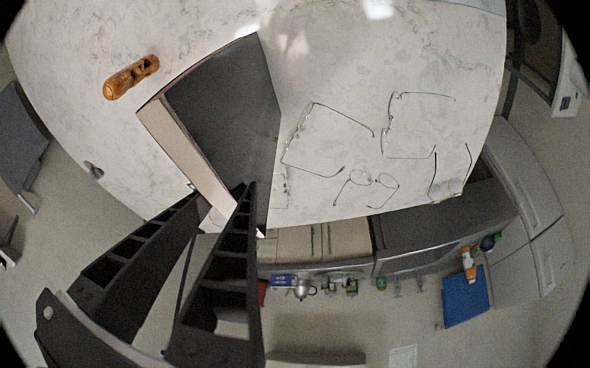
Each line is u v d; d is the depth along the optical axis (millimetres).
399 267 1074
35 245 273
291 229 1126
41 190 378
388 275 1139
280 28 188
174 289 1223
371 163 371
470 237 612
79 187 662
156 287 64
